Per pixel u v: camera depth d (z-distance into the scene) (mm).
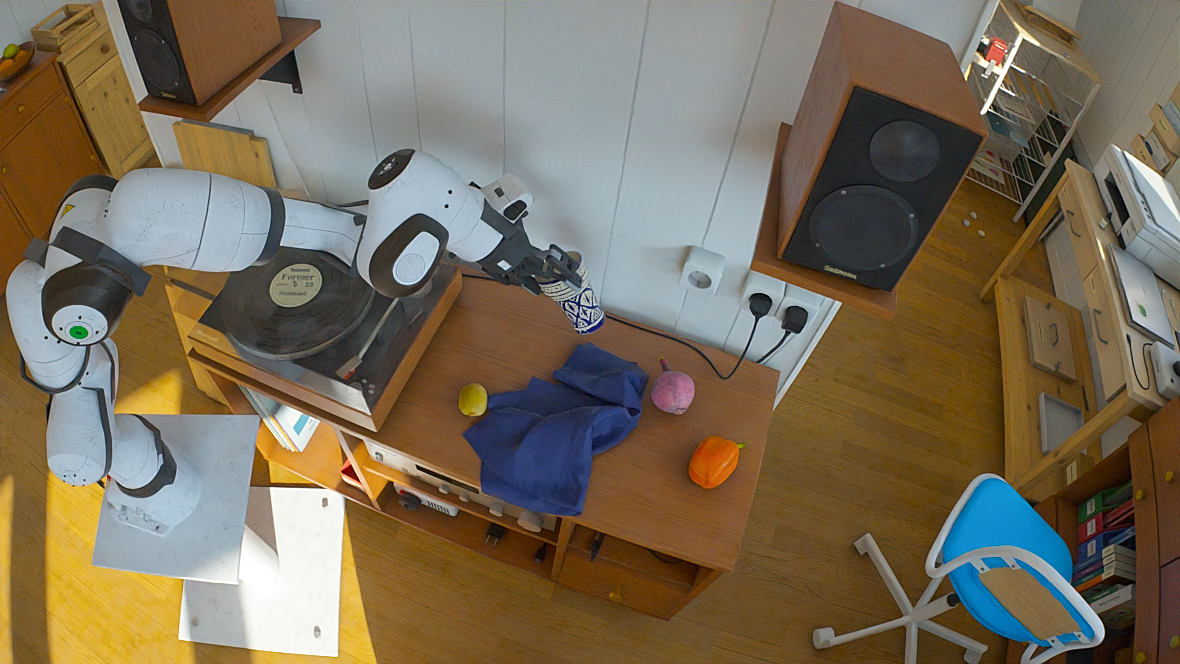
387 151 1130
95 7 1901
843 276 642
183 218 577
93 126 1939
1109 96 1923
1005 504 1149
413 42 912
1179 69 1361
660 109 873
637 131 918
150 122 1287
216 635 1377
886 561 1516
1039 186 2290
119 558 980
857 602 1542
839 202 565
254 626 1406
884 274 620
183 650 1350
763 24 707
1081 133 2186
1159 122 1480
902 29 548
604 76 860
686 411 1131
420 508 1485
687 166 937
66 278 519
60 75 1657
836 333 2040
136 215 548
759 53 745
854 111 485
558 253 893
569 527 1085
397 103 1027
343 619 1457
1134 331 1186
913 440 1829
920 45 532
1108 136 1935
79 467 715
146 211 552
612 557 1181
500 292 1251
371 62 968
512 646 1457
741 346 1218
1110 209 1414
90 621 1341
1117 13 1795
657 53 800
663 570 1171
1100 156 2002
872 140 499
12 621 1280
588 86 883
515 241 872
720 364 1190
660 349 1200
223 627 1392
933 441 1830
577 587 1385
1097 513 1307
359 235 790
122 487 922
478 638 1462
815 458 1782
